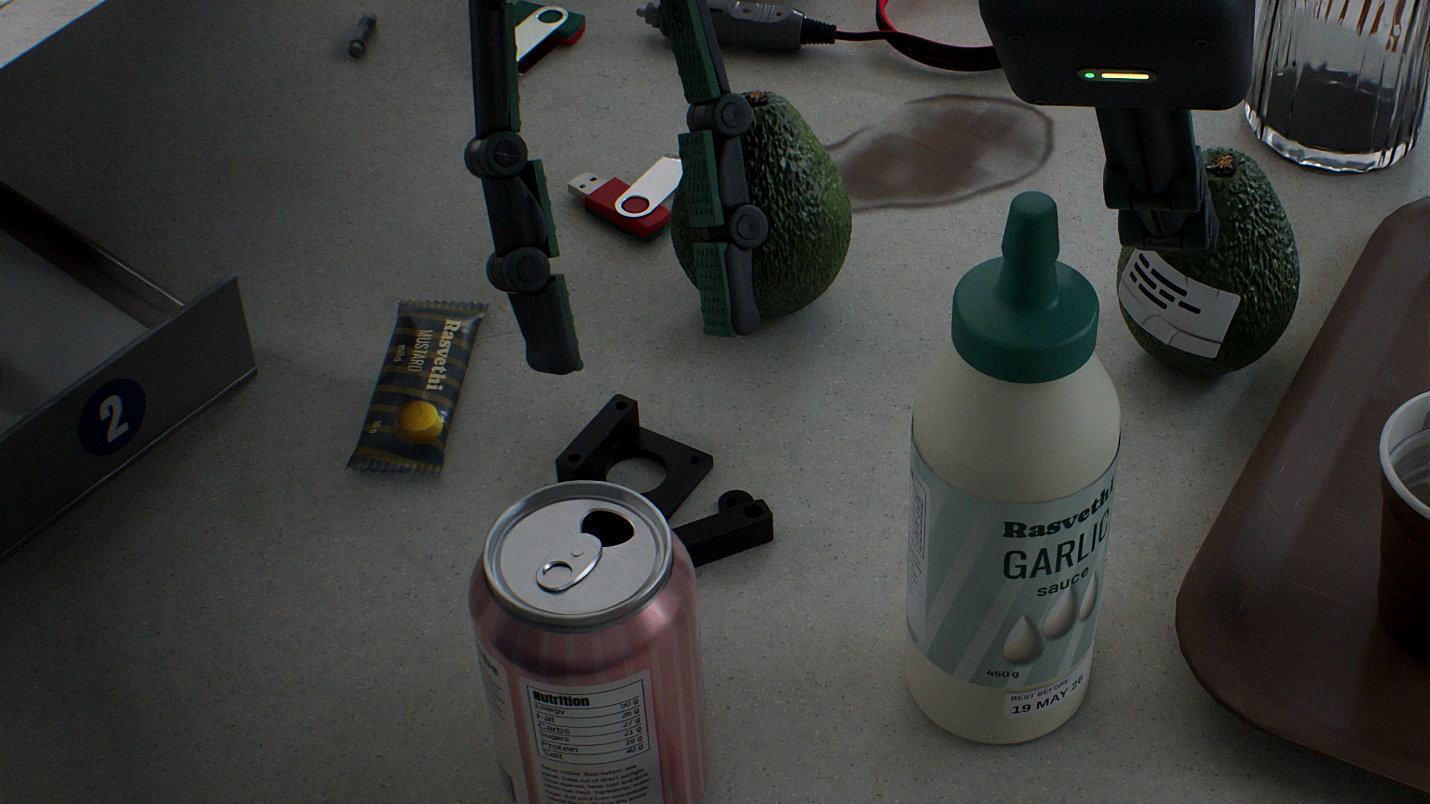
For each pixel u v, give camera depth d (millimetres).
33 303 836
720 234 782
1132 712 735
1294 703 738
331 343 839
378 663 726
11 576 740
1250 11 514
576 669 604
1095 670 747
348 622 738
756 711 724
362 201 903
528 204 737
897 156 946
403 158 926
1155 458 824
